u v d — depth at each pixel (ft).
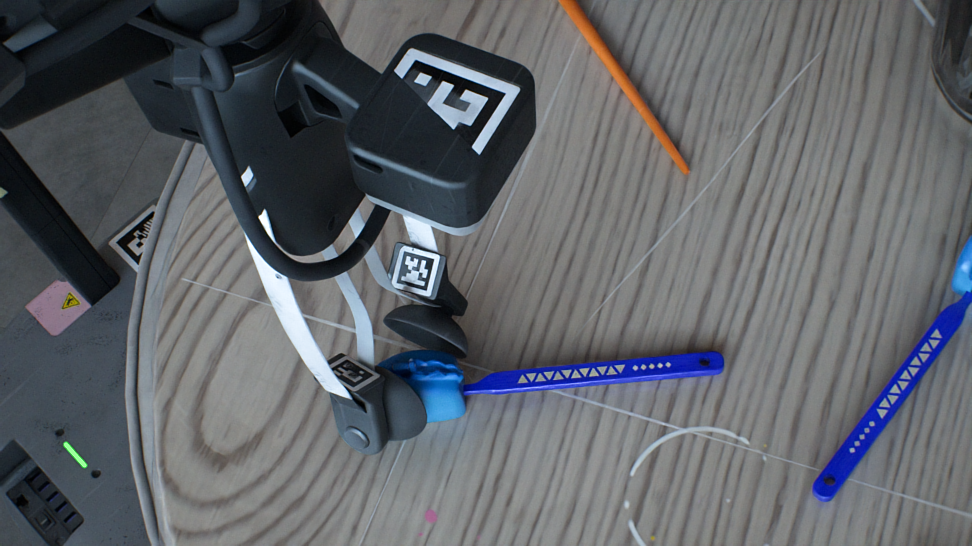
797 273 2.100
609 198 2.209
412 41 1.502
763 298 2.089
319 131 1.544
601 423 2.033
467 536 1.985
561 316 2.125
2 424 4.406
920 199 2.128
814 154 2.192
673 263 2.139
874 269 2.085
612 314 2.114
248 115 1.473
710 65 2.299
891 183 2.148
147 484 2.230
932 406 1.972
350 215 1.704
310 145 1.545
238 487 2.071
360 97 1.467
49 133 5.601
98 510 4.220
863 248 2.104
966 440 1.942
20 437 4.375
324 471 2.063
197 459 2.102
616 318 2.109
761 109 2.244
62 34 1.108
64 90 1.294
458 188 1.405
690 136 2.241
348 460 2.065
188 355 2.188
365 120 1.450
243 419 2.122
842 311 2.060
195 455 2.106
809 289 2.085
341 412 1.938
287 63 1.454
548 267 2.168
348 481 2.050
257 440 2.102
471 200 1.429
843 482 1.923
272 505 2.050
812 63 2.271
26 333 4.551
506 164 1.472
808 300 2.077
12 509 4.441
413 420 1.962
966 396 1.972
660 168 2.222
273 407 2.123
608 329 2.103
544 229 2.200
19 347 4.530
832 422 1.983
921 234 2.100
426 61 1.487
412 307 2.019
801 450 1.970
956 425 1.954
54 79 1.278
